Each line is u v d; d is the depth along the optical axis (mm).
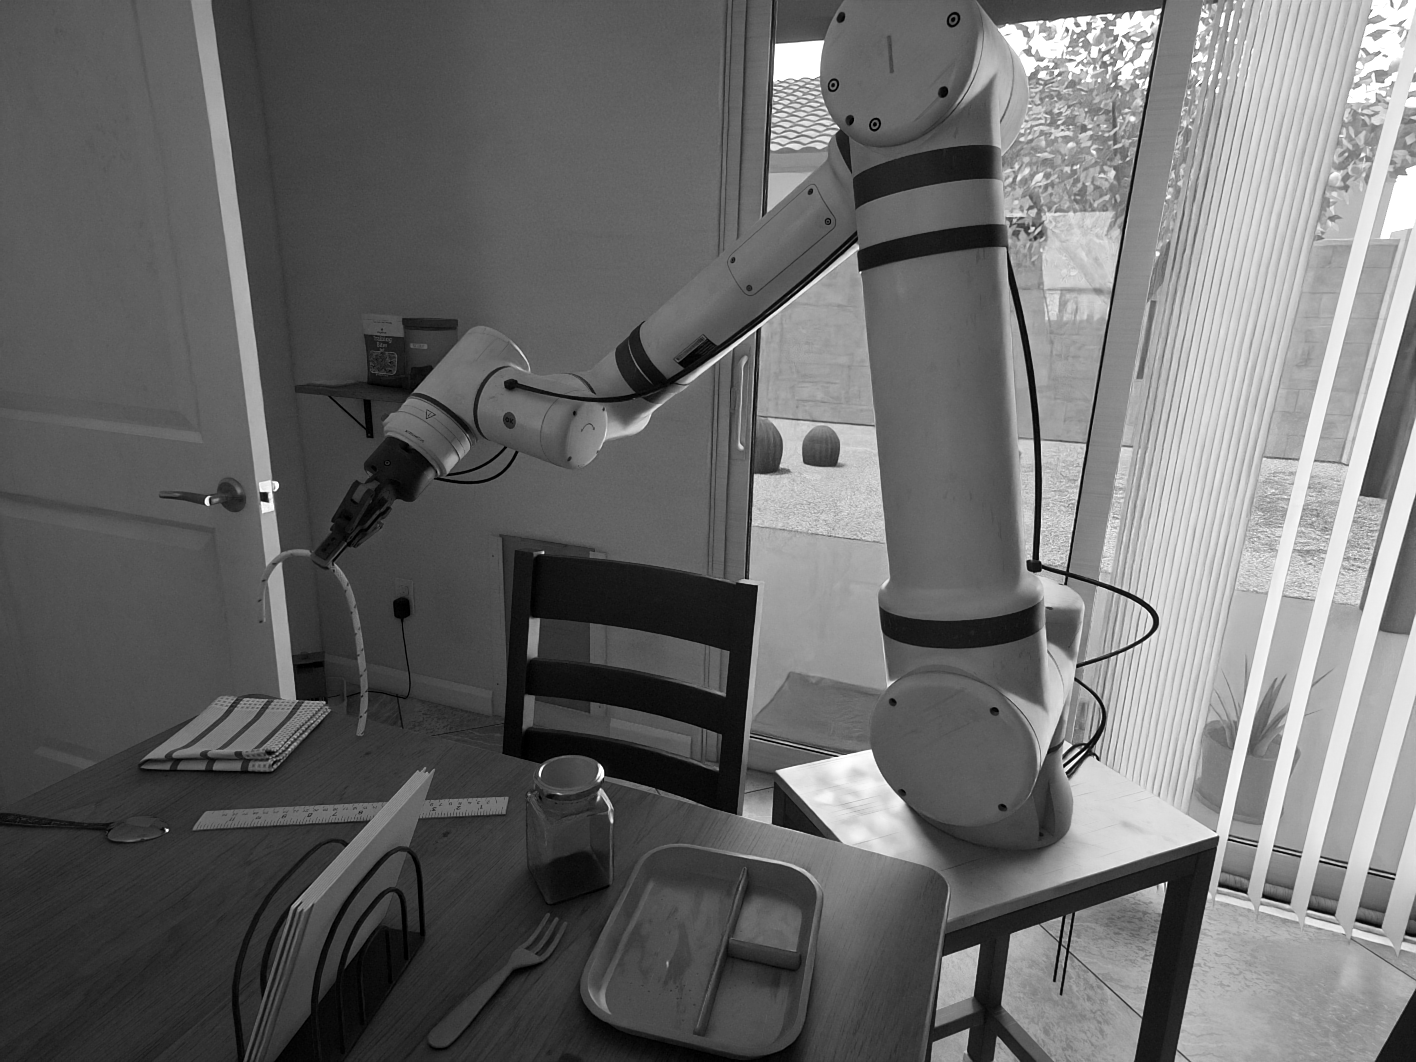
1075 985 1716
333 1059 629
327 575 2816
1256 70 1512
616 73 2049
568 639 2500
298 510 2739
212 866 832
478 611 2616
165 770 990
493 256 2294
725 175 2016
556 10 2067
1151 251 1749
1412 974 1795
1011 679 788
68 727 1919
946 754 800
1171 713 1878
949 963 1755
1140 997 1695
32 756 1991
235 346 1460
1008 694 778
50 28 1439
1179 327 1717
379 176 2366
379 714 2677
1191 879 1030
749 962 726
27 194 1555
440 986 698
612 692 1270
